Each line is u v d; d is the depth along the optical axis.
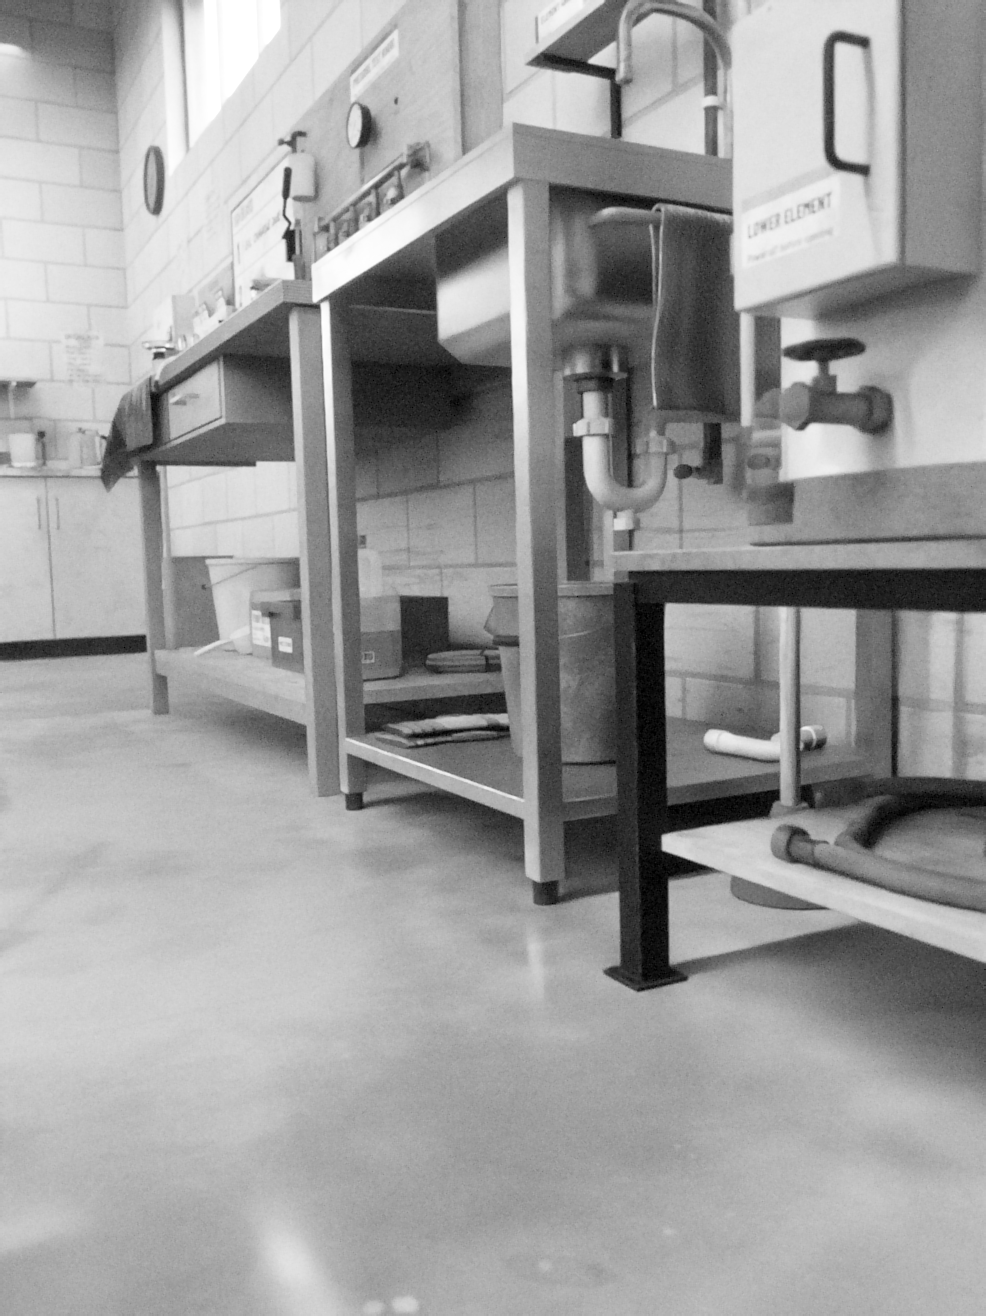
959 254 0.767
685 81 1.960
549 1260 0.687
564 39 1.993
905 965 1.156
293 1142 0.836
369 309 2.051
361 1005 1.091
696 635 2.031
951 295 0.793
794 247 0.818
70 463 5.872
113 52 6.059
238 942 1.284
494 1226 0.724
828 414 0.814
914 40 0.736
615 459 2.146
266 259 3.978
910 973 1.134
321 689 2.060
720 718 1.988
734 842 1.083
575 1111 0.871
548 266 1.329
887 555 0.807
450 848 1.678
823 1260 0.680
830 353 0.813
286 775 2.297
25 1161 0.820
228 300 4.428
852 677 1.711
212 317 4.552
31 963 1.234
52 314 5.998
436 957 1.218
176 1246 0.712
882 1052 0.958
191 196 4.864
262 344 2.346
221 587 3.135
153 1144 0.839
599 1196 0.754
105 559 5.640
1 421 5.918
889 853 1.028
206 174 4.637
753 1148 0.810
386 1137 0.839
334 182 3.045
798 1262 0.678
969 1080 0.903
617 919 1.328
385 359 2.559
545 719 1.365
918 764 1.610
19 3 5.836
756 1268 0.674
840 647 1.728
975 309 0.782
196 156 4.755
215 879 1.546
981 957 0.796
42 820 1.944
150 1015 1.081
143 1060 0.983
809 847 0.975
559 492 2.286
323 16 3.406
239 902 1.437
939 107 0.750
